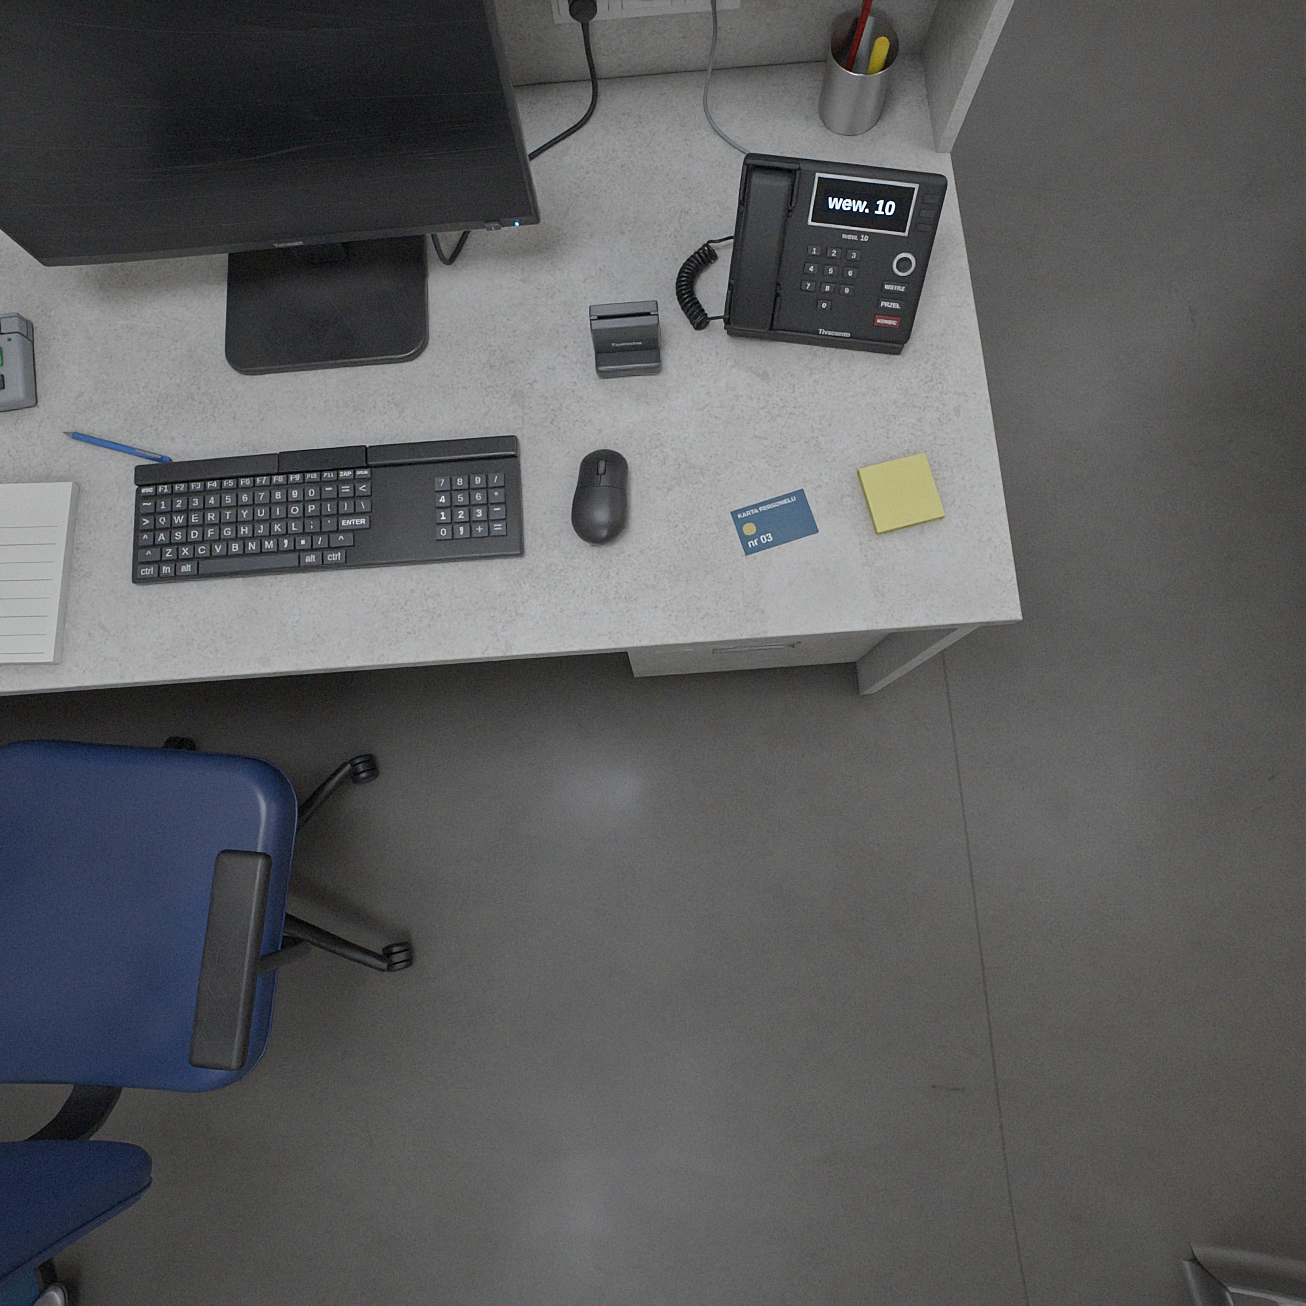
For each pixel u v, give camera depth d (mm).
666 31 1066
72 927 1216
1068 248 1872
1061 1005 1607
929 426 1030
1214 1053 1585
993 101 1940
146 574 1008
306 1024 1643
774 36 1083
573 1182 1581
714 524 1017
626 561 1013
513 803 1703
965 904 1644
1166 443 1789
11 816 1247
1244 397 1801
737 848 1675
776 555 1009
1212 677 1703
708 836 1680
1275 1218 1542
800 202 947
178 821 1239
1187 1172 1554
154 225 919
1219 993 1602
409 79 762
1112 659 1715
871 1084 1594
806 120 1107
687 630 997
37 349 1084
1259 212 1872
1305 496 1761
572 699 1734
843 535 1010
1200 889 1635
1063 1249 1538
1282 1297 1467
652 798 1696
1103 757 1683
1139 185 1893
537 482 1033
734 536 1014
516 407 1050
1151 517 1763
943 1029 1607
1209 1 1956
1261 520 1755
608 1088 1607
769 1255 1549
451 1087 1616
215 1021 1000
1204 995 1602
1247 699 1694
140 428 1061
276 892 1243
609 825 1690
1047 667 1717
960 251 1068
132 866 1230
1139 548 1752
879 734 1704
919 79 1113
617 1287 1548
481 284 1080
